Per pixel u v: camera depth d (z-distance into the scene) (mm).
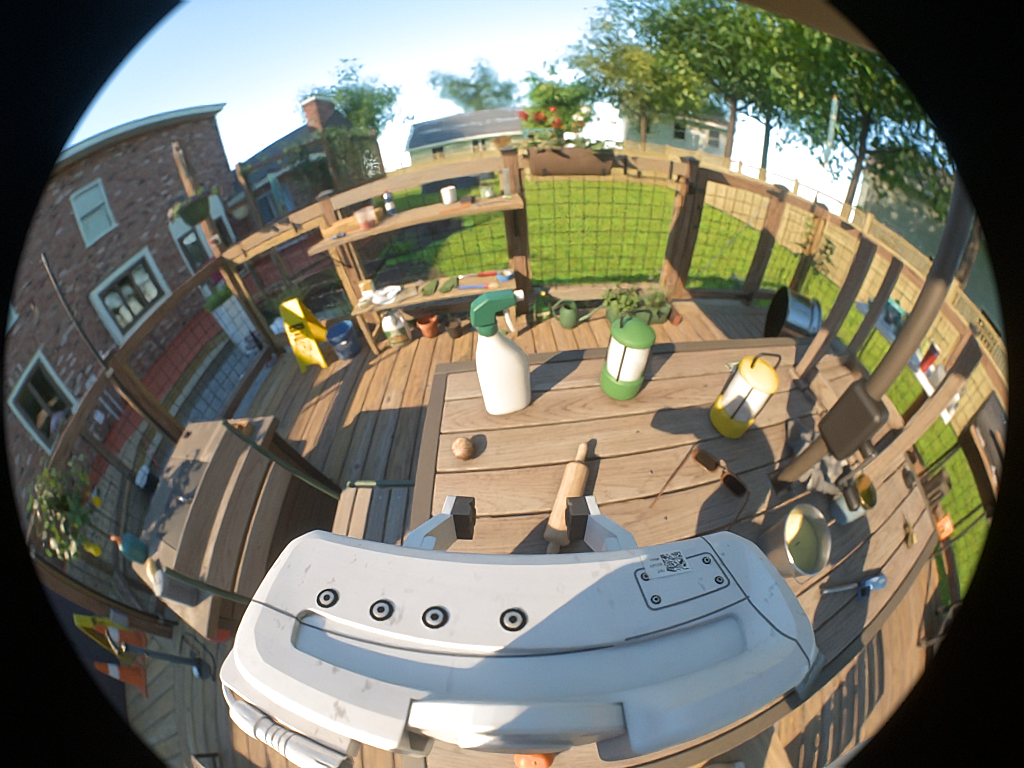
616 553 90
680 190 1414
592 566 85
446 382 682
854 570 205
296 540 90
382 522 738
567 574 83
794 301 1291
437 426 592
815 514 256
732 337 1771
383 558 89
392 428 1539
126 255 2045
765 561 65
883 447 316
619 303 1827
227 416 1596
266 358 2097
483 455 535
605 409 576
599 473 482
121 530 870
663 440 507
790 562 227
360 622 62
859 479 254
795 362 593
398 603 71
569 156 1186
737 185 1284
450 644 60
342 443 1497
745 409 421
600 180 9680
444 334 2098
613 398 593
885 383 154
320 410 1701
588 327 1975
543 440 543
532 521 439
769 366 380
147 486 1440
